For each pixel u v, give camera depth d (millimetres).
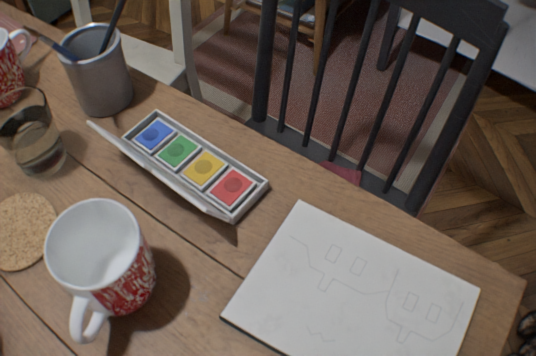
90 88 488
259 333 371
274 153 501
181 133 502
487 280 410
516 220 1307
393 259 413
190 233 441
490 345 370
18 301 390
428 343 364
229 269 421
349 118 1542
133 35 1833
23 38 633
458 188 1381
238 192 454
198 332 382
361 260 412
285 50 1758
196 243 435
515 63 1419
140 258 337
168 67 1024
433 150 692
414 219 452
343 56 1741
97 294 317
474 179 1401
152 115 517
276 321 378
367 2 1989
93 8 1979
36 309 387
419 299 388
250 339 380
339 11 1679
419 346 362
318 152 878
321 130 1507
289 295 392
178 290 406
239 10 1927
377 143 1476
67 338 373
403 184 1380
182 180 459
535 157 1460
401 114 1558
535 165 1439
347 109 764
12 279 404
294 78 1659
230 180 463
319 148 884
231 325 381
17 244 421
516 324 1105
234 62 1711
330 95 1608
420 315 379
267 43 775
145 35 1831
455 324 373
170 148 487
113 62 480
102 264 413
